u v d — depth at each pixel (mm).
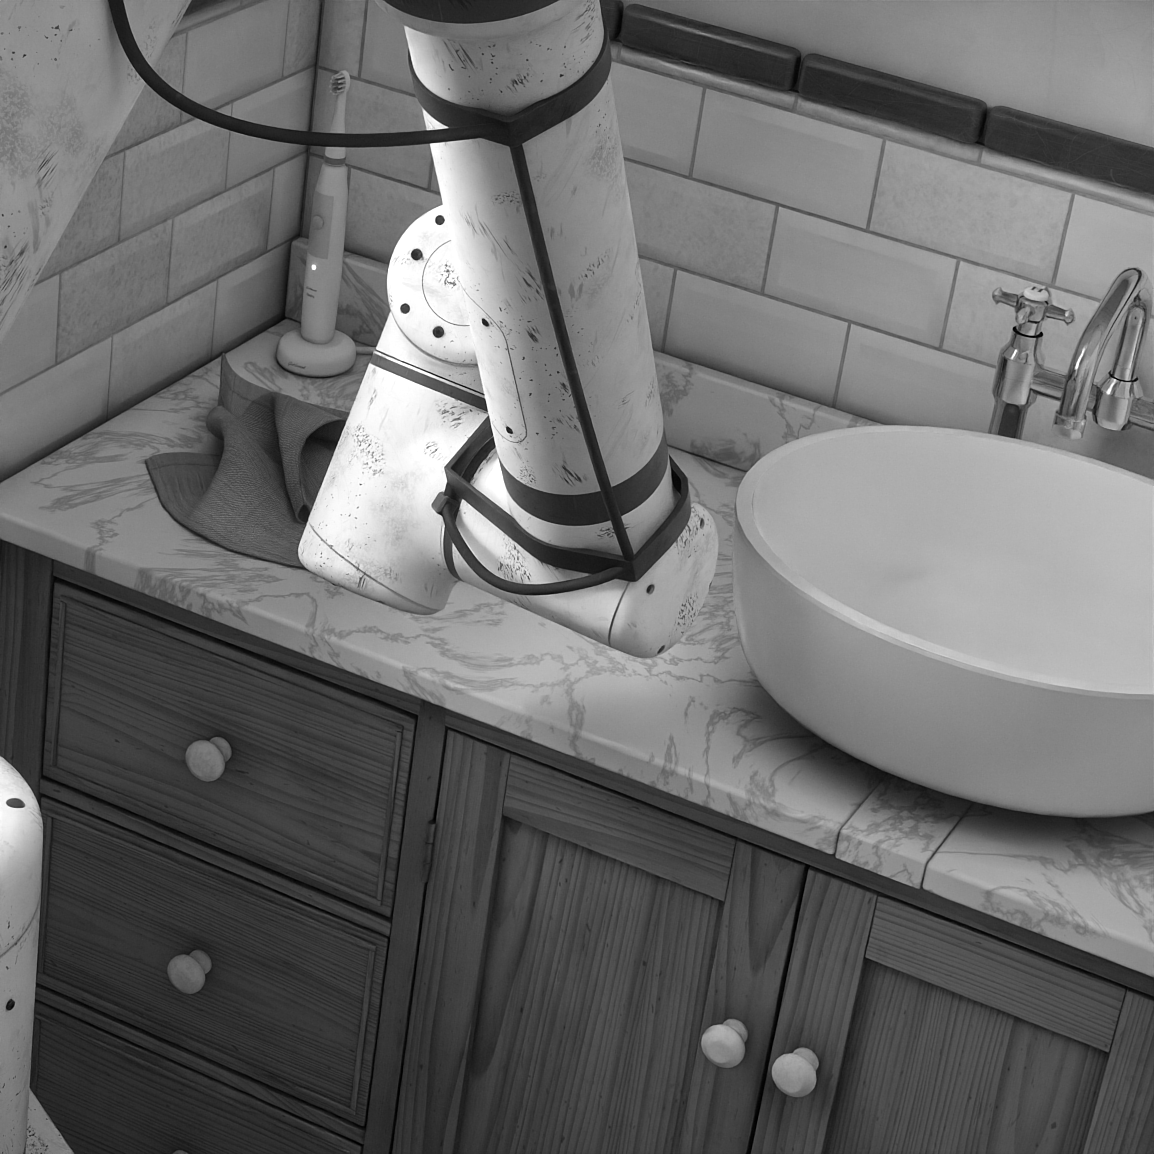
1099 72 2136
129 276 2263
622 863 2038
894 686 1872
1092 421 2227
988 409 2262
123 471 2217
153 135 2236
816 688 1918
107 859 2248
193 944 2240
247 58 2321
